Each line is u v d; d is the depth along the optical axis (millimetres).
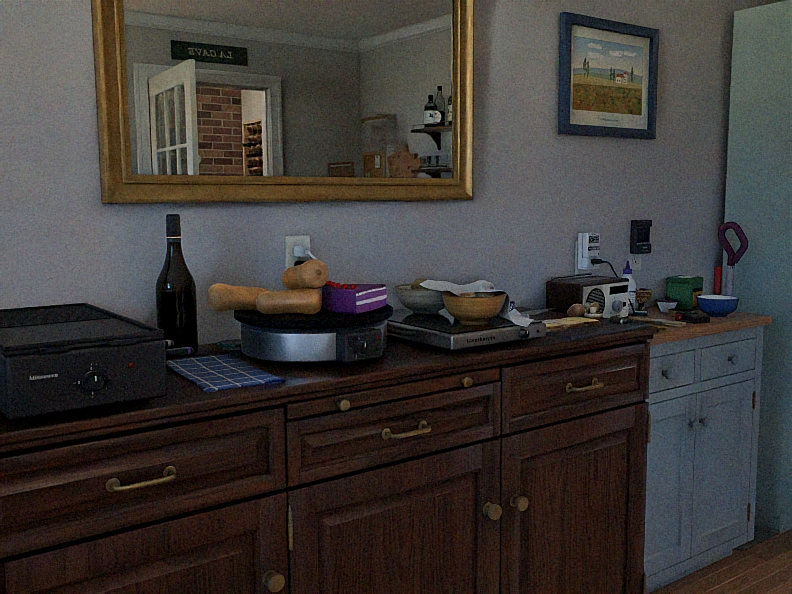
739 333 2535
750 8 2876
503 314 1845
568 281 2405
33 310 1563
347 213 2063
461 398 1658
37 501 1181
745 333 2556
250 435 1385
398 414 1567
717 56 2950
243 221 1893
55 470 1199
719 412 2522
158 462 1287
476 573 1741
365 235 2102
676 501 2427
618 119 2633
